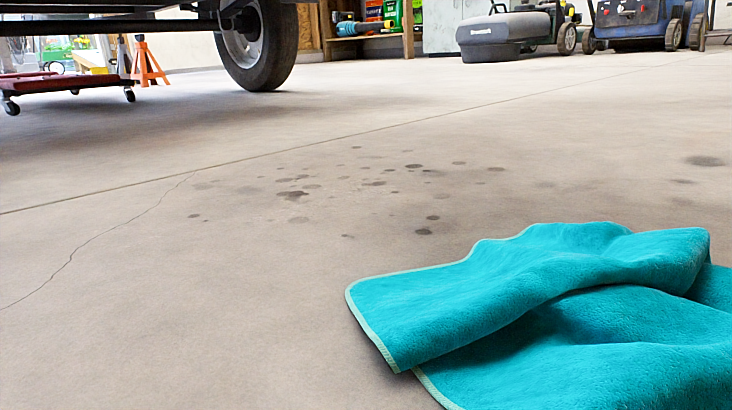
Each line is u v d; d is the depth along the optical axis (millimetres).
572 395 174
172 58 4192
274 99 1570
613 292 229
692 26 2606
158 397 226
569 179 517
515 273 259
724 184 469
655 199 440
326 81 2241
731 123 741
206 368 245
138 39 2673
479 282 273
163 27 1624
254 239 408
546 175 537
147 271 361
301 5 5056
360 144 771
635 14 2715
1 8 2000
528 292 231
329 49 5203
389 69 2907
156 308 307
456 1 3965
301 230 422
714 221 384
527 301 230
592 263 235
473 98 1257
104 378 242
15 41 4230
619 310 220
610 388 172
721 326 214
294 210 475
